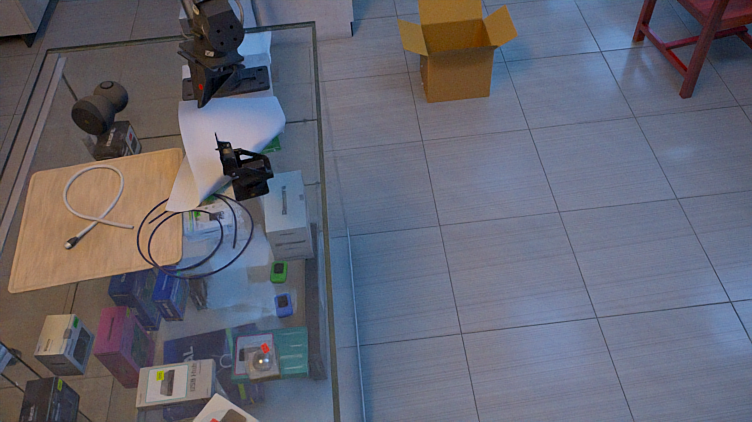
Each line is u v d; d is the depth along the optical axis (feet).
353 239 7.644
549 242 7.472
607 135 8.517
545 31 10.005
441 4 8.902
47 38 10.565
